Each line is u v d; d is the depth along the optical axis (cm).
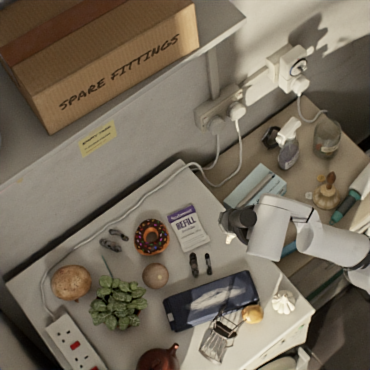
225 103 214.9
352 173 236.0
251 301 196.8
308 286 267.2
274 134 244.3
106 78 138.6
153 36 137.3
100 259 209.8
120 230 213.2
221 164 241.1
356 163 237.3
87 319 202.7
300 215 149.9
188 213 212.7
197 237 209.2
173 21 137.3
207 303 197.2
